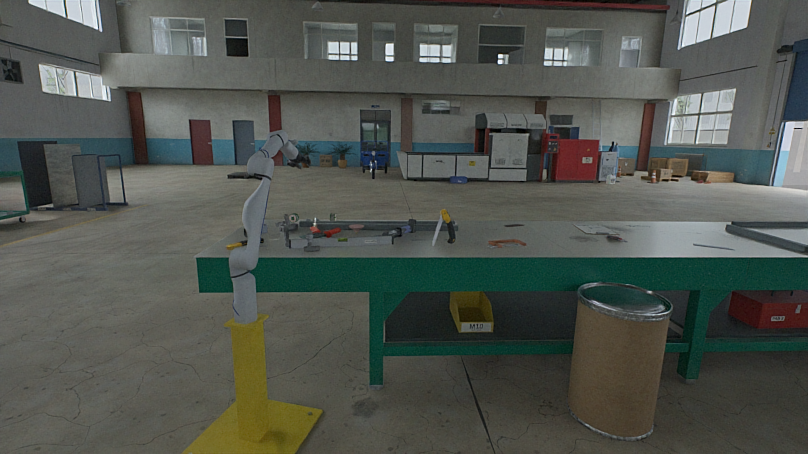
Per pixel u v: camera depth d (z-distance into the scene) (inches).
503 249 90.40
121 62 652.80
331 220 110.91
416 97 746.93
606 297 78.72
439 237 100.38
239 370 71.32
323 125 747.98
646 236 105.10
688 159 647.97
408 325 97.61
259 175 70.24
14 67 502.07
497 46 815.27
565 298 115.91
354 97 741.02
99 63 651.34
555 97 705.65
